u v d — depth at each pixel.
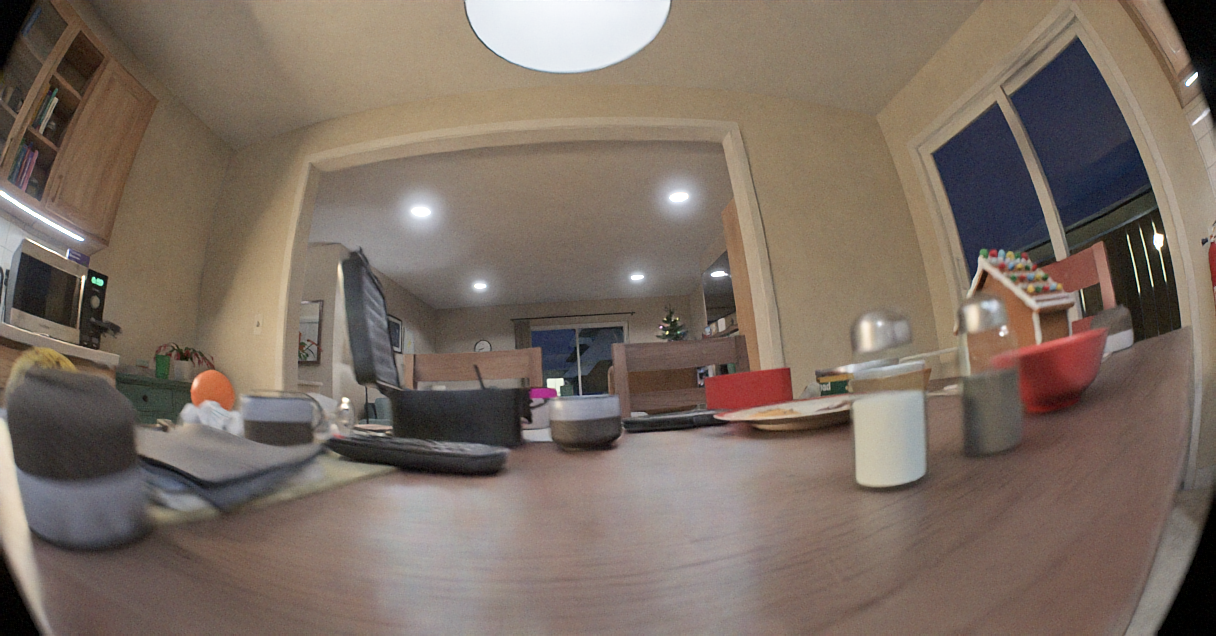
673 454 0.348
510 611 0.089
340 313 3.679
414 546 0.135
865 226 1.971
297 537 0.121
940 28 1.264
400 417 0.428
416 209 3.262
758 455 0.288
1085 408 0.112
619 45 0.717
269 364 1.617
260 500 0.150
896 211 2.018
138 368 0.918
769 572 0.098
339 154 1.859
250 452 0.202
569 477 0.281
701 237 4.490
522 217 3.683
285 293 1.686
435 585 0.102
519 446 0.486
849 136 2.105
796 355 1.791
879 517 0.115
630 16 0.675
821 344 1.810
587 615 0.087
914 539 0.088
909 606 0.056
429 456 0.293
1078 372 0.122
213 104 1.400
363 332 0.433
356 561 0.111
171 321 1.384
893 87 1.852
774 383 0.651
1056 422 0.122
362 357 0.427
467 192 3.107
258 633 0.050
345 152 1.863
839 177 2.025
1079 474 0.061
